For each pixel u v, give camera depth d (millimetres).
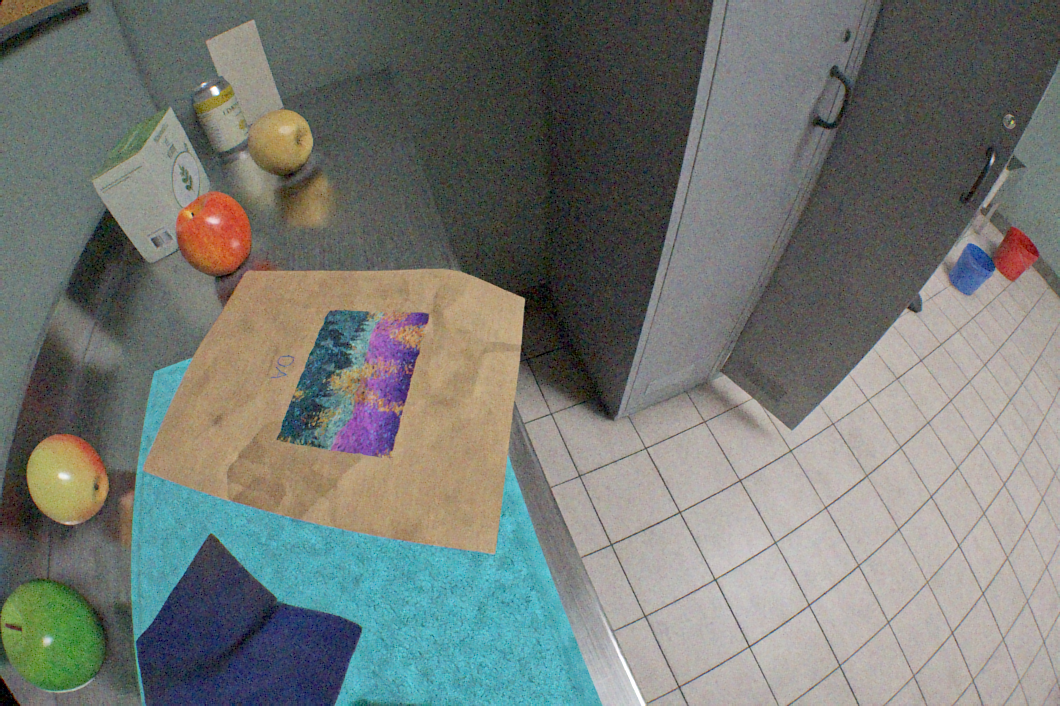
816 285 793
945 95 397
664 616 880
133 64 449
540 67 825
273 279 347
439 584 205
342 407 267
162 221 355
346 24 610
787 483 1059
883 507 983
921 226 544
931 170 481
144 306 339
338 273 348
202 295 343
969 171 427
